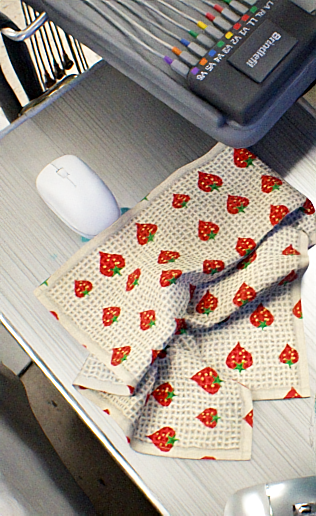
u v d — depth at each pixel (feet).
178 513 3.097
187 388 3.192
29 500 2.976
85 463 5.597
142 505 5.519
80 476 5.570
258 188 3.461
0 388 3.829
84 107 3.630
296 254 3.354
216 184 3.484
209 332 3.309
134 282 3.301
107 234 3.397
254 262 3.333
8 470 3.072
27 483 3.108
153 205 3.467
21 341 3.278
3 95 3.674
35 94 3.895
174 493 3.120
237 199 3.442
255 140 3.200
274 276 3.278
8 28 3.320
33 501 3.000
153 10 3.270
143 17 3.263
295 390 3.244
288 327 3.323
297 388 3.247
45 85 4.383
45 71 4.309
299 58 3.166
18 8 6.730
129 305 3.275
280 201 3.394
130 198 3.498
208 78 3.090
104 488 5.548
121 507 5.512
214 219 3.401
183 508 3.103
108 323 3.283
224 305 3.275
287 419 3.217
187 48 3.244
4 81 3.599
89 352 3.284
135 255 3.404
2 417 3.523
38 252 3.413
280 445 3.184
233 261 3.312
